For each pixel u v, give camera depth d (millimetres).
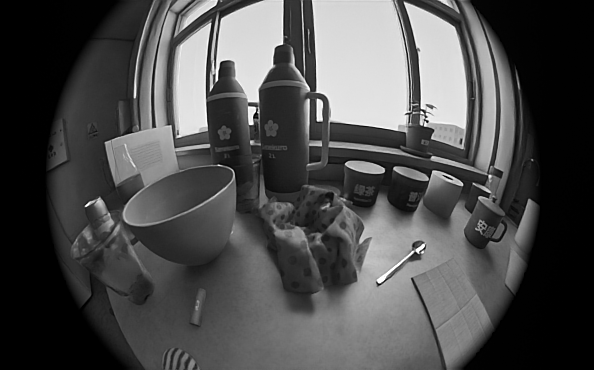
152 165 378
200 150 524
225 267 160
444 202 205
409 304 84
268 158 293
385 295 109
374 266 155
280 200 323
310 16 318
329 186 404
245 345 68
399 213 262
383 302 101
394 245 182
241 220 266
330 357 57
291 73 227
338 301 118
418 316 64
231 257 179
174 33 394
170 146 463
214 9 314
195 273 139
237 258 179
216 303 107
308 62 427
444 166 286
